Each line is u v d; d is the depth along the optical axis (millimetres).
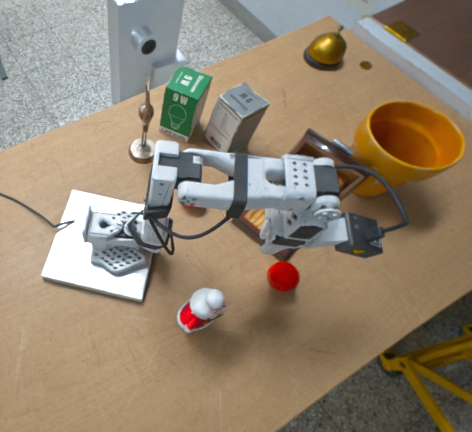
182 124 637
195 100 573
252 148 672
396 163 511
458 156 514
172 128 660
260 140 681
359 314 538
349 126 702
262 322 529
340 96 738
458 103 719
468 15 822
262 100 570
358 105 727
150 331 520
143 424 467
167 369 497
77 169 642
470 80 734
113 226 494
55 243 558
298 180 322
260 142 679
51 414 469
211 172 646
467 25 807
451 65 752
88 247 556
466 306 1439
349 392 1287
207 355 507
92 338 513
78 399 478
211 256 574
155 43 1434
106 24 2157
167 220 466
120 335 516
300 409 479
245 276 560
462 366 1340
